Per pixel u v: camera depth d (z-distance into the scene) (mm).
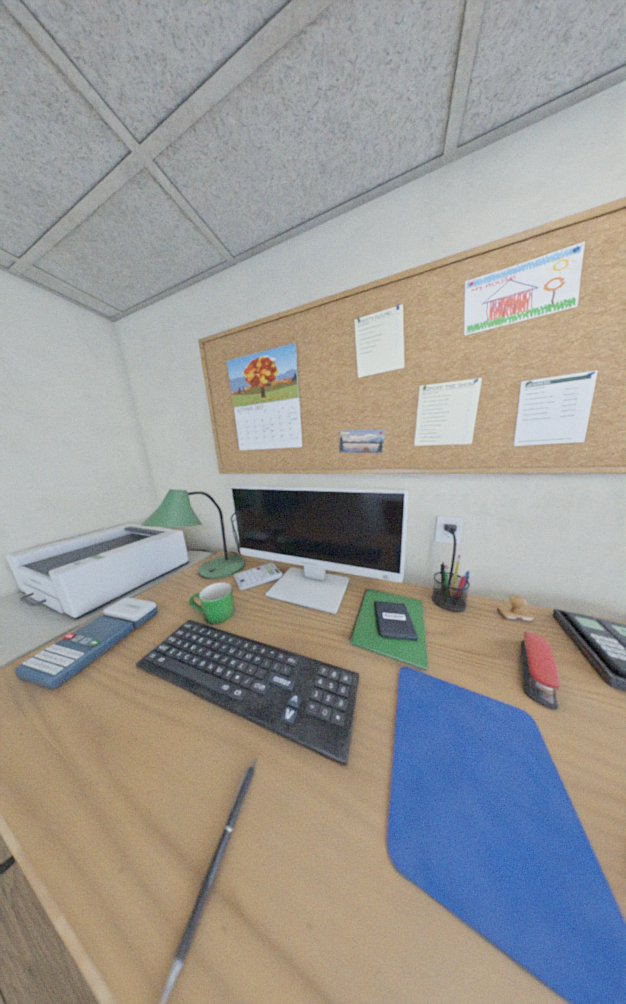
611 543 535
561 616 499
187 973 171
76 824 244
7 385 725
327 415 710
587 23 329
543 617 527
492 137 444
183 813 250
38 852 227
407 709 342
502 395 535
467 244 502
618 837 225
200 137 433
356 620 524
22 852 228
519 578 628
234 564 814
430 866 211
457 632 490
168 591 681
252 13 314
